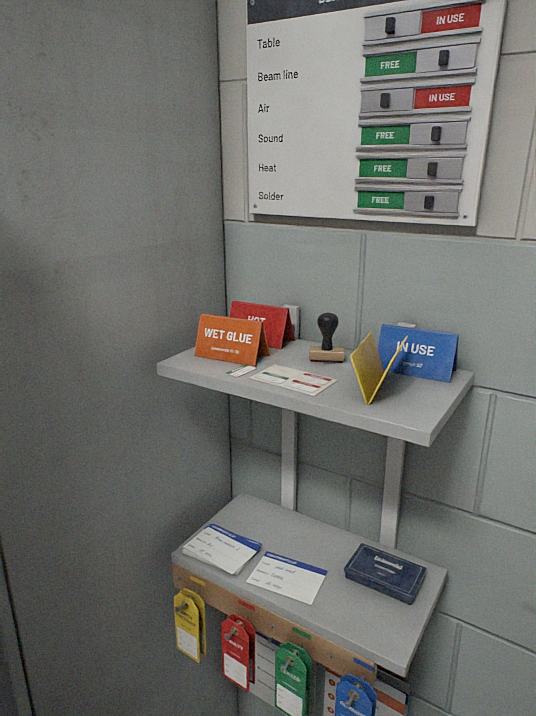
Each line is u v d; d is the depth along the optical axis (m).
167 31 0.719
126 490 0.812
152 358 0.807
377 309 0.799
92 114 0.643
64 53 0.600
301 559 0.864
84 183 0.651
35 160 0.592
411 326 0.760
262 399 0.680
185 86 0.764
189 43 0.756
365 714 0.701
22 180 0.584
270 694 1.103
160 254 0.781
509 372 0.725
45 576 0.711
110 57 0.651
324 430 0.916
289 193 0.800
